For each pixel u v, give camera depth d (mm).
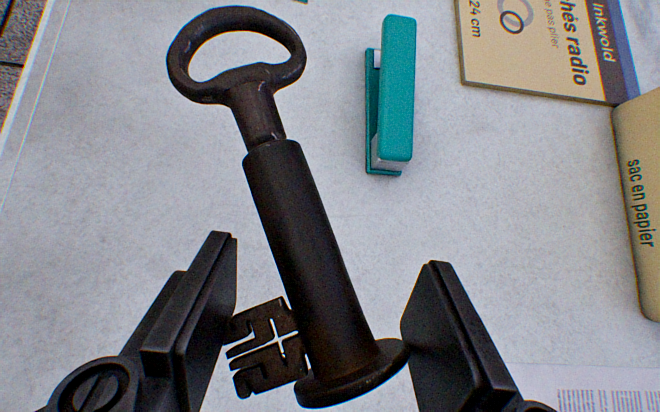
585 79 368
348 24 330
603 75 375
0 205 234
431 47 345
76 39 272
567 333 299
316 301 88
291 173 98
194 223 257
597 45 385
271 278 259
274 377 88
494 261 301
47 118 254
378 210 290
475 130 331
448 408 68
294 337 91
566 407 282
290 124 293
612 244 332
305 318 89
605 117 371
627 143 350
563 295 307
